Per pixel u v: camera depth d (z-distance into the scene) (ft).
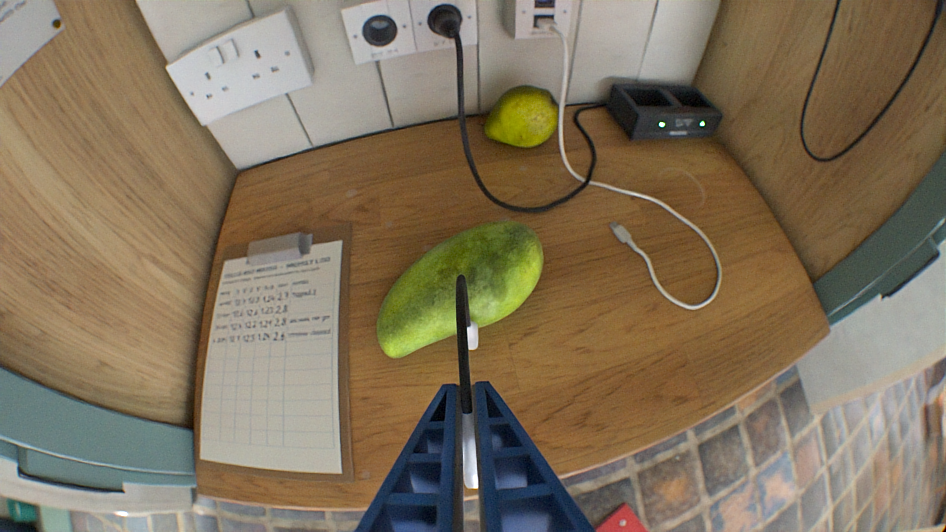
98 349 0.487
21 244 0.276
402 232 1.036
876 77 0.306
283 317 0.893
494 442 0.250
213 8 0.683
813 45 0.525
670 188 1.059
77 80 0.400
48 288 0.354
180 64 0.717
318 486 0.659
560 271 0.924
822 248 0.746
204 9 0.671
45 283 0.346
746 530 2.004
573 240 0.974
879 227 0.454
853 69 0.393
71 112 0.405
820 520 1.558
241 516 2.668
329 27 0.884
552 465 0.661
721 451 2.664
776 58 0.731
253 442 0.701
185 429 0.694
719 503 2.325
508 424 0.247
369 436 0.727
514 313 0.871
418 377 0.801
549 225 1.008
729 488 2.394
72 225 0.448
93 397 0.425
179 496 2.517
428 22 0.825
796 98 0.711
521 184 1.104
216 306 0.926
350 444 0.711
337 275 0.953
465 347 0.315
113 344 0.544
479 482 0.185
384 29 0.908
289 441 0.706
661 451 2.833
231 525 2.578
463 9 0.805
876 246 0.461
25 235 0.289
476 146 1.220
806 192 0.791
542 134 1.059
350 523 2.719
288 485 0.657
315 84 1.057
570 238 0.978
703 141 1.196
